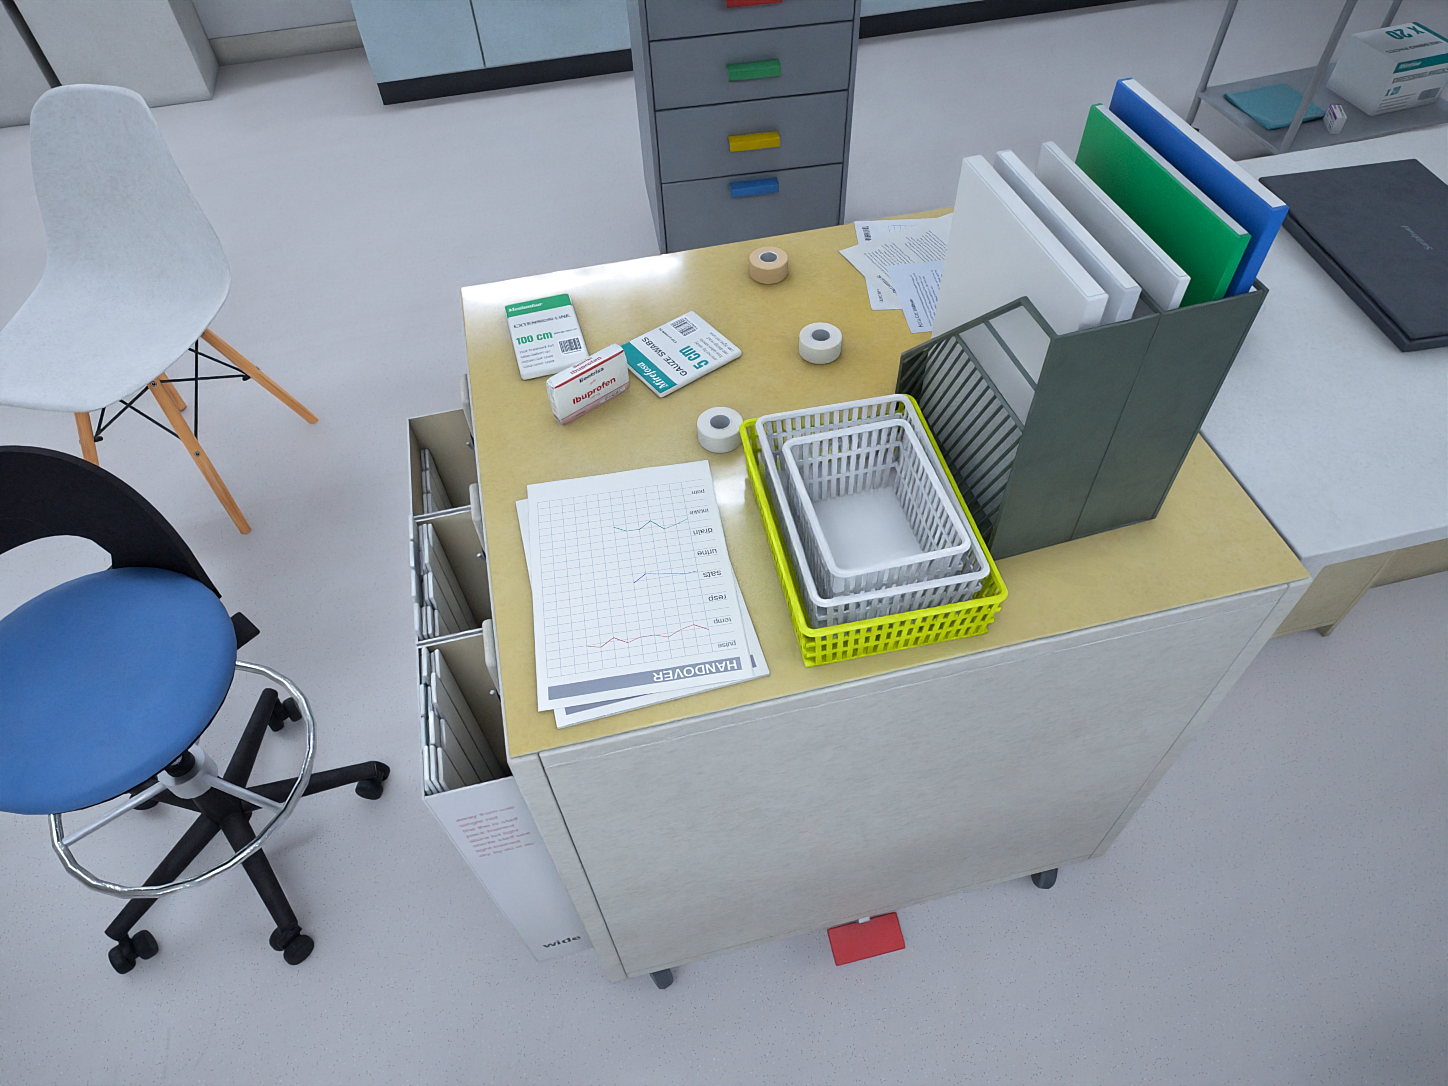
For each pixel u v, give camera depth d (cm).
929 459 99.7
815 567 96.4
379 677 199.7
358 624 208.3
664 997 159.0
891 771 110.7
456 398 253.2
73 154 199.5
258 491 234.1
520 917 133.2
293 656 203.6
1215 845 172.3
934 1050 152.9
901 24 378.1
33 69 341.5
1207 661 107.8
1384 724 186.2
